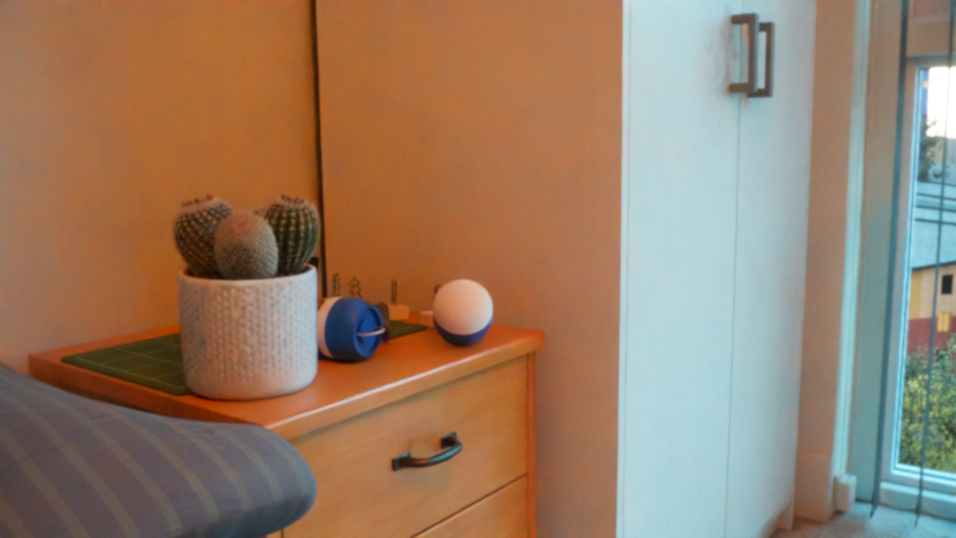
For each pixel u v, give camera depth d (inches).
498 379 38.92
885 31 65.86
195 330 30.00
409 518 34.66
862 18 64.04
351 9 47.97
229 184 47.44
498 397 39.04
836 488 68.50
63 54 39.34
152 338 40.13
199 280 29.57
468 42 43.37
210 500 18.99
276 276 31.26
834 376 66.61
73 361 35.93
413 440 34.46
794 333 62.86
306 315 31.12
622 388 40.95
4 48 37.19
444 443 35.91
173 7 43.70
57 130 39.43
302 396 30.84
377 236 49.05
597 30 38.90
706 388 49.66
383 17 46.61
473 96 43.63
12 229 38.16
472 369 36.47
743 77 50.39
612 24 38.40
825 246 65.76
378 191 48.53
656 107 41.41
